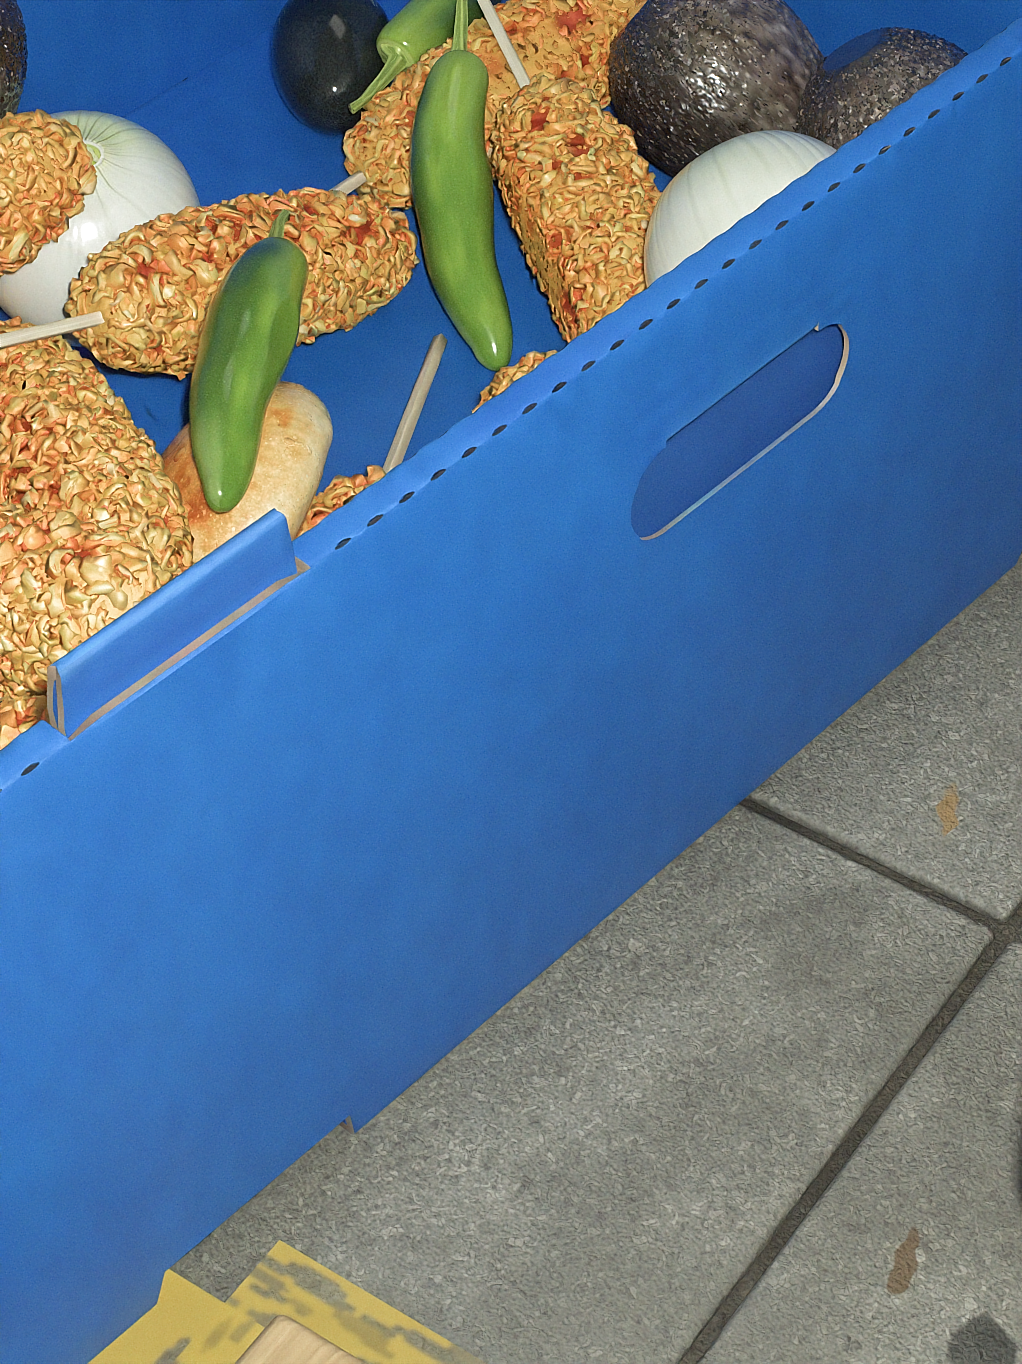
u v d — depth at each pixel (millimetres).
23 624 849
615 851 917
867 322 866
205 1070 803
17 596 851
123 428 958
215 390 952
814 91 1092
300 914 797
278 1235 867
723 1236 866
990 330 927
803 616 929
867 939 936
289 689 744
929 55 1080
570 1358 840
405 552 753
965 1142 886
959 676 1008
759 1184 877
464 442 756
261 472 960
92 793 707
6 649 855
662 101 1119
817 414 870
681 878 952
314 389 1100
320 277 1065
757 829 965
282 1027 821
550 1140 888
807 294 835
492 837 852
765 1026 914
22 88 1068
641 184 1082
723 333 813
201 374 958
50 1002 735
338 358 1111
